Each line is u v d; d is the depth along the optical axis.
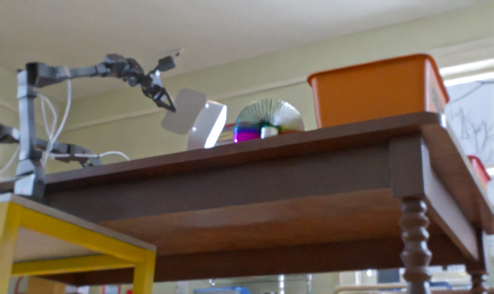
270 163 1.459
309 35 4.634
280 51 4.844
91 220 1.662
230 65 5.036
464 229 1.752
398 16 4.363
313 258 2.190
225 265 2.348
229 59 5.008
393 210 1.802
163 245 2.335
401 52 4.337
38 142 2.041
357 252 2.122
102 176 1.629
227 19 4.484
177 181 1.571
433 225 1.930
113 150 5.319
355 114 1.368
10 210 1.237
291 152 1.419
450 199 1.618
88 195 1.700
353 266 2.111
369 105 1.360
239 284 4.295
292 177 1.417
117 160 5.256
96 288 4.876
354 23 4.465
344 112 1.381
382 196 1.687
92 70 1.799
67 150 2.106
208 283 4.296
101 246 1.446
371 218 1.887
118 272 2.577
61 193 1.752
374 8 4.287
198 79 5.146
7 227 1.224
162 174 1.595
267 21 4.487
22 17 4.570
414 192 1.246
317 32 4.592
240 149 1.434
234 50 4.876
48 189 1.752
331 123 1.388
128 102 5.439
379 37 4.465
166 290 4.561
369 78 1.378
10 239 1.226
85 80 5.445
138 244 1.559
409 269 1.207
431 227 1.952
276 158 1.457
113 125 5.426
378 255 2.084
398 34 4.399
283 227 2.025
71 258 1.713
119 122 5.405
